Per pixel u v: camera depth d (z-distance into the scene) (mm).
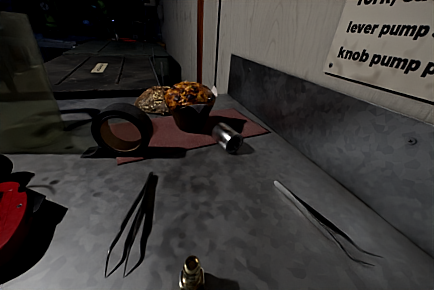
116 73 665
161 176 247
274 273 158
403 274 165
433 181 172
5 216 162
